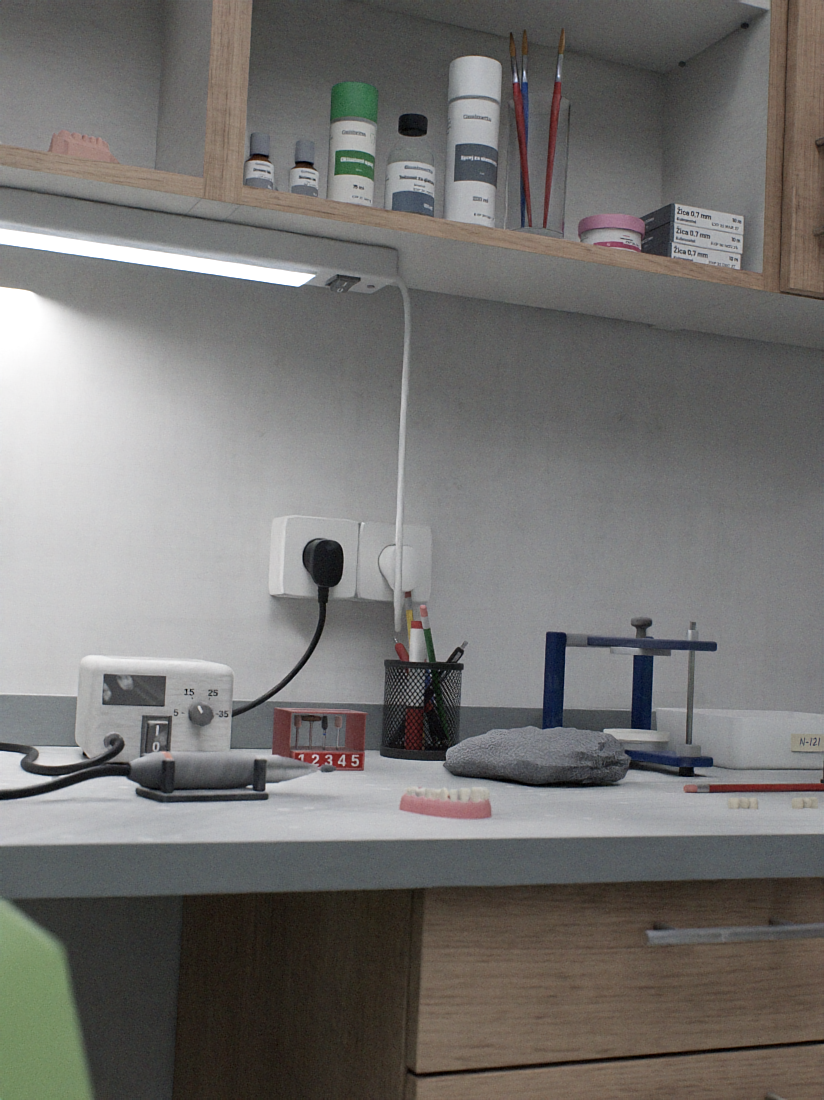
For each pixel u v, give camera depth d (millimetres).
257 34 1510
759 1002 1014
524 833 933
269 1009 1180
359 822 949
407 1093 920
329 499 1543
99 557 1444
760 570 1759
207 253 1335
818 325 1653
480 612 1608
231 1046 1269
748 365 1764
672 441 1716
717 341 1747
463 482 1606
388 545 1523
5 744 1328
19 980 435
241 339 1511
